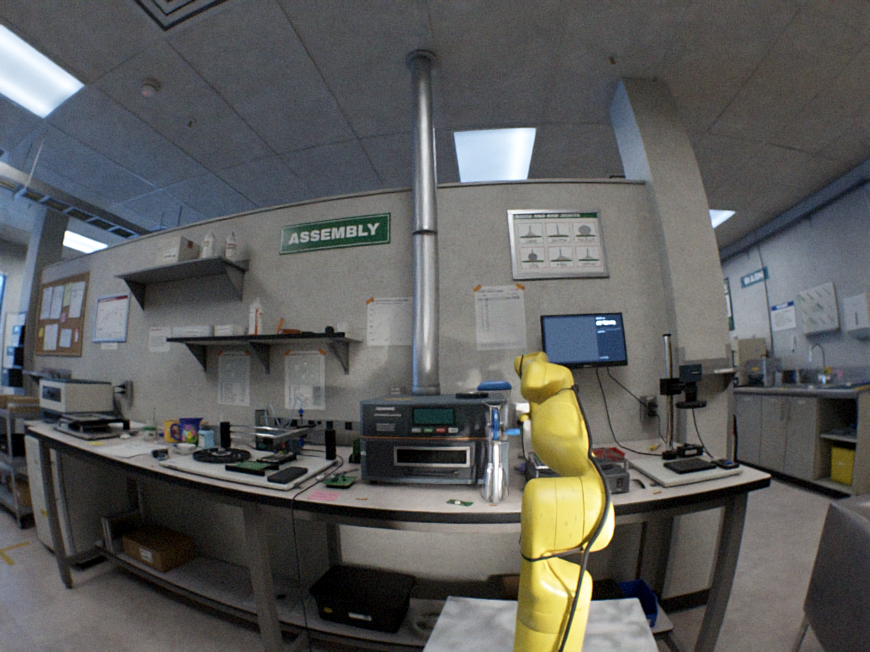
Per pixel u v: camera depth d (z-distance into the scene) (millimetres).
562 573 360
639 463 1002
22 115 1237
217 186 2697
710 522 1221
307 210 1839
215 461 1095
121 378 1960
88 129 1616
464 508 831
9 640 552
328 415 1681
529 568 349
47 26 795
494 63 1584
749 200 2628
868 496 538
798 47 905
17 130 1331
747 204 2713
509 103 1899
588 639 433
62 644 716
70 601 1006
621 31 1242
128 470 992
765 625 821
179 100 1628
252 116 1908
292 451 1394
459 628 514
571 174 2673
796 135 1553
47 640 688
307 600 1326
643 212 1542
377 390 1656
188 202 2896
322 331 1737
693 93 1531
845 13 552
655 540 1339
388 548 1553
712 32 1072
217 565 1517
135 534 1445
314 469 1135
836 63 848
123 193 2514
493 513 793
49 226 2403
